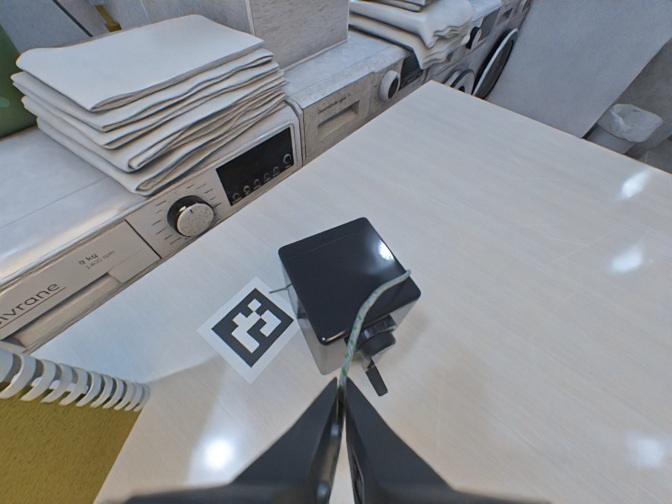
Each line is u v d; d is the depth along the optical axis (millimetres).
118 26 736
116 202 365
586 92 1542
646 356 318
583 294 361
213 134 413
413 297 200
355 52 684
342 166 484
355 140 531
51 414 174
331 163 487
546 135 583
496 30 1227
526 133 583
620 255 404
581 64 1485
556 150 552
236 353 294
